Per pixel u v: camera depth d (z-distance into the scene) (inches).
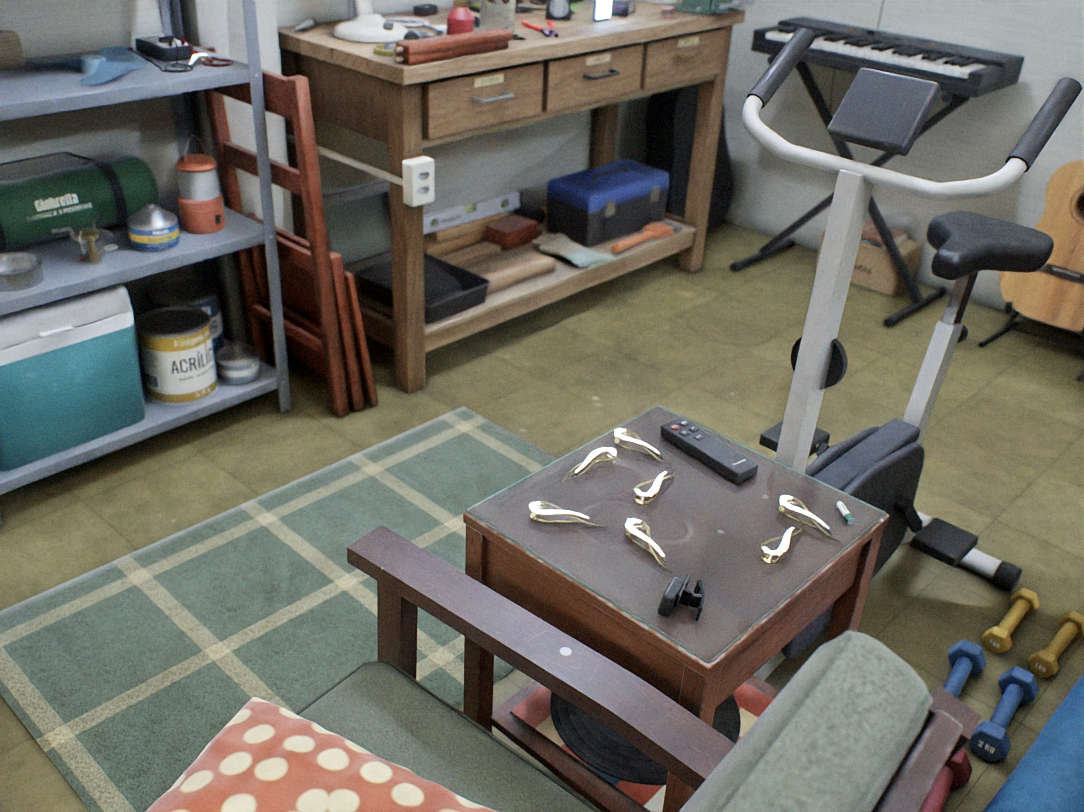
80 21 94.14
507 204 138.07
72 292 88.12
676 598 50.60
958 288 78.11
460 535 92.63
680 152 150.71
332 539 91.32
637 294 139.91
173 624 81.32
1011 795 66.07
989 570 90.03
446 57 99.23
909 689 33.03
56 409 92.25
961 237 76.21
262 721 46.37
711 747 45.70
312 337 107.29
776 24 149.34
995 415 115.98
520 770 50.15
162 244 94.19
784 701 32.04
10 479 90.42
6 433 89.75
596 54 114.43
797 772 29.35
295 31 107.08
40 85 84.20
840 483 73.18
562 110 115.16
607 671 48.44
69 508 93.70
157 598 83.80
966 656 79.85
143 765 69.70
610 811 59.60
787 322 134.44
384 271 120.74
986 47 131.07
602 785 61.05
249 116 106.60
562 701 66.19
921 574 91.15
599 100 117.71
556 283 125.70
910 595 88.63
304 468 100.82
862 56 126.89
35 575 85.76
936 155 139.91
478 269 123.61
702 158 139.23
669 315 134.65
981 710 77.65
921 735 33.00
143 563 87.42
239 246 98.33
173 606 83.07
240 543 90.27
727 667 51.16
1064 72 126.01
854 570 60.01
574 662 48.76
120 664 77.45
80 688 75.27
